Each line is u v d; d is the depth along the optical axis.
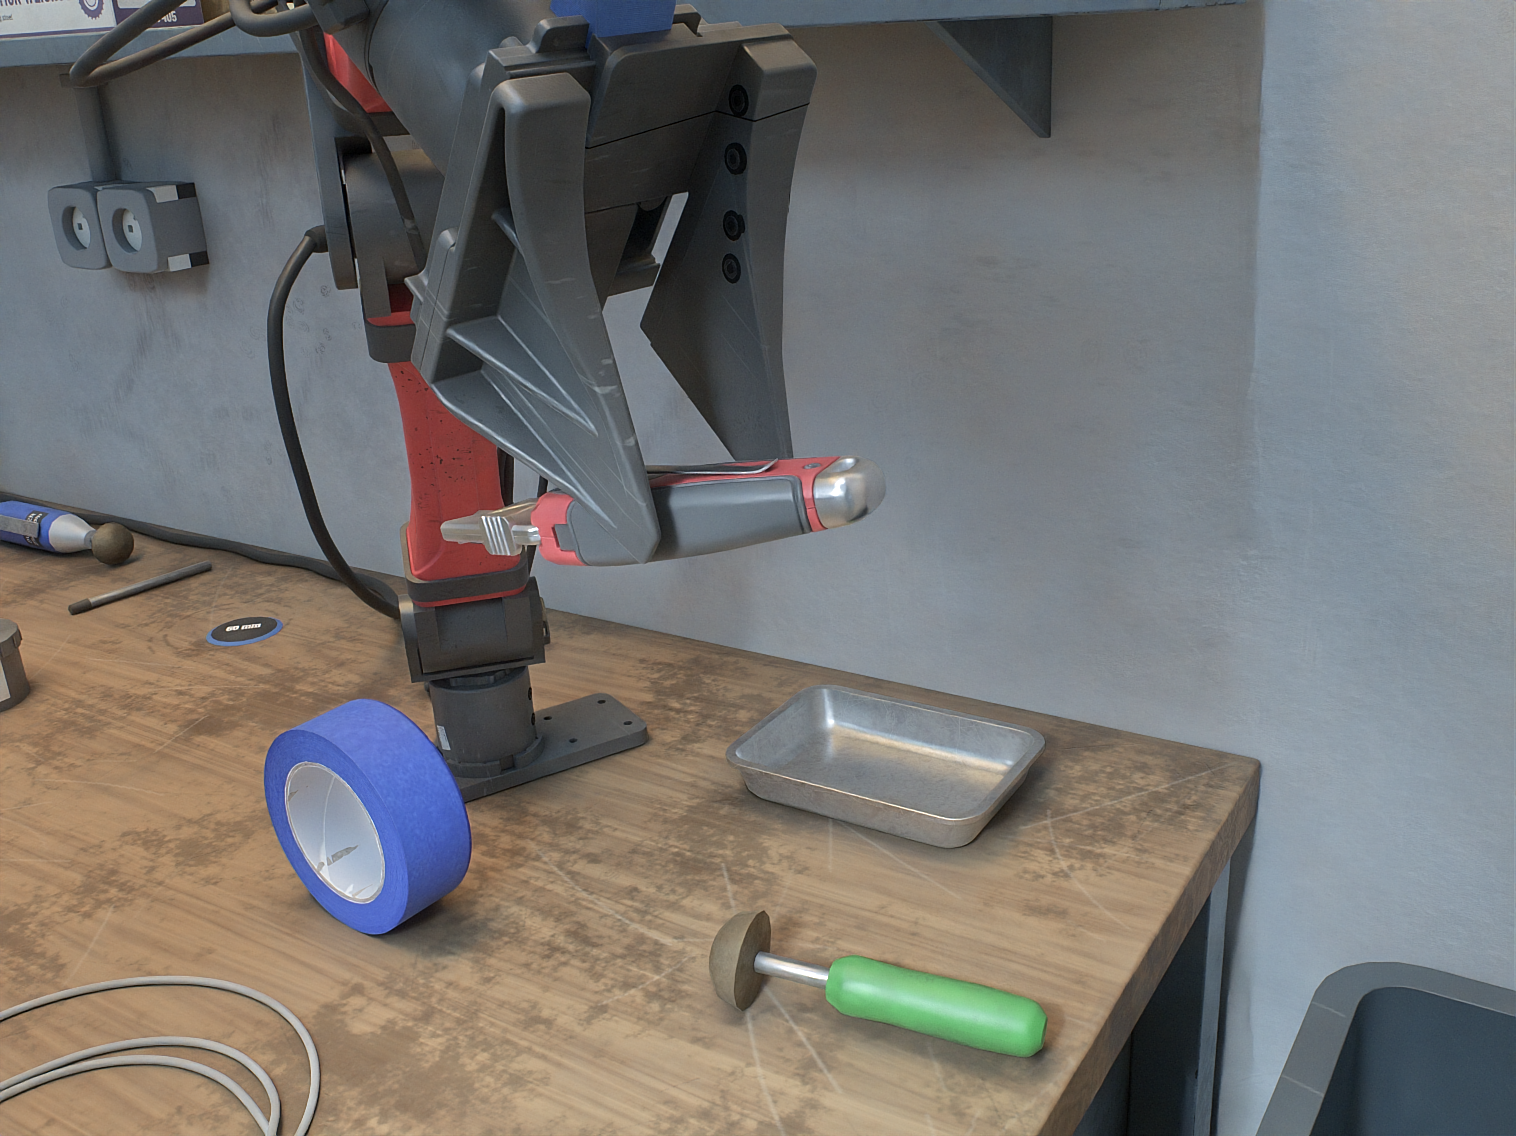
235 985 0.721
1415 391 0.774
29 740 1.000
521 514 0.444
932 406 0.934
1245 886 0.929
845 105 0.896
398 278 0.690
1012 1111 0.618
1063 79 0.819
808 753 0.918
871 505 0.371
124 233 1.253
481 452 0.766
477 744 0.890
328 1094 0.649
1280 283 0.793
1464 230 0.736
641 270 0.437
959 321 0.903
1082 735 0.930
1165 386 0.847
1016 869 0.790
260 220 1.215
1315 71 0.748
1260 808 0.905
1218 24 0.766
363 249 0.668
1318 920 0.909
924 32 0.853
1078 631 0.932
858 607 1.019
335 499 1.285
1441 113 0.724
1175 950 0.772
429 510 0.781
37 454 1.521
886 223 0.908
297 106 1.148
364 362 1.205
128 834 0.873
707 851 0.823
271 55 1.144
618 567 1.129
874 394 0.954
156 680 1.084
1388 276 0.762
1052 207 0.847
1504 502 0.769
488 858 0.828
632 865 0.813
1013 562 0.940
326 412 1.252
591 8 0.349
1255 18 0.755
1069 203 0.841
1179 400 0.845
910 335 0.925
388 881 0.731
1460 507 0.782
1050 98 0.824
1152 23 0.783
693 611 1.102
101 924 0.785
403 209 0.652
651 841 0.836
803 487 0.371
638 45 0.353
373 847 0.797
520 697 0.897
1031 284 0.870
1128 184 0.819
